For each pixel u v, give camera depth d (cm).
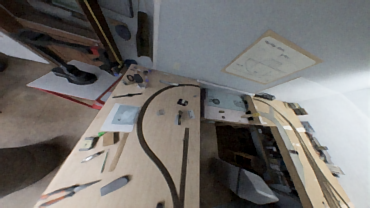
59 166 111.3
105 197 50.1
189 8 53.1
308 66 88.7
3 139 107.5
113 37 151.0
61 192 45.1
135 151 64.4
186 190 63.1
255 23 58.1
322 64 85.8
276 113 150.1
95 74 87.8
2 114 116.7
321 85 117.9
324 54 75.8
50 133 122.4
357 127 117.1
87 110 148.5
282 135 126.9
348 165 115.9
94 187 50.6
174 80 110.6
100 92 81.3
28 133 116.0
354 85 114.0
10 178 75.3
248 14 54.0
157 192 57.9
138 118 75.4
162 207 53.6
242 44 72.0
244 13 53.7
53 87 71.6
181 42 73.7
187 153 74.8
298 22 56.1
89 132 61.2
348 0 46.1
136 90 87.6
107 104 73.2
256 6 50.4
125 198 52.3
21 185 85.5
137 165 61.1
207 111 123.8
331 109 138.2
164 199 57.4
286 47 71.6
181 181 64.3
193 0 49.8
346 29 58.0
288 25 58.0
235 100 151.5
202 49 78.7
